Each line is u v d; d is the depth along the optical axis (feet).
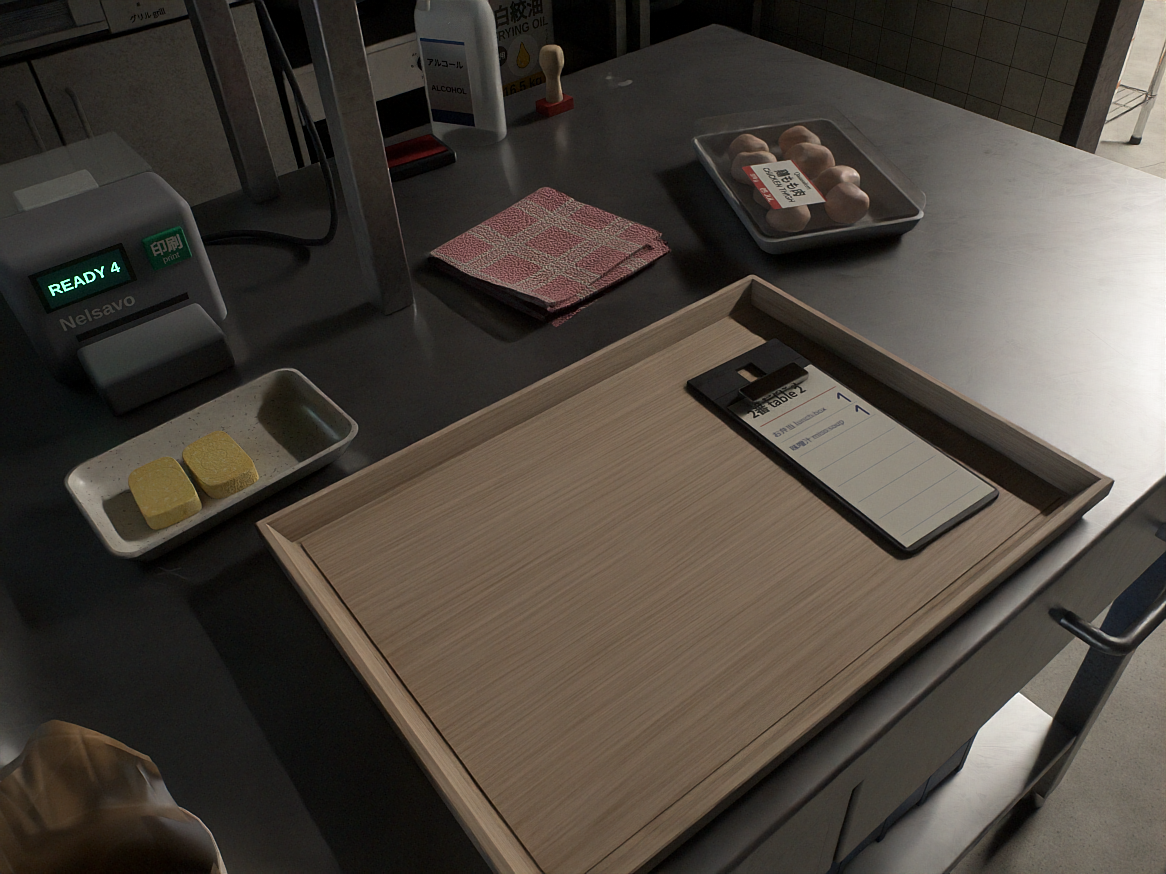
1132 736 4.476
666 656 1.589
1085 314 2.275
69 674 1.640
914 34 8.458
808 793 1.423
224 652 1.660
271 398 2.127
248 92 2.686
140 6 6.022
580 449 1.975
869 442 1.934
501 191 2.866
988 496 1.811
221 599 1.748
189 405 2.174
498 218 2.662
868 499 1.817
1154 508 1.931
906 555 1.726
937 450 1.907
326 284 2.527
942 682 1.562
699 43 3.688
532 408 2.055
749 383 2.094
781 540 1.766
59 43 5.881
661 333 2.207
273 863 1.380
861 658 1.571
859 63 9.051
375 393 2.175
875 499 1.816
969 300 2.339
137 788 1.270
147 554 1.764
